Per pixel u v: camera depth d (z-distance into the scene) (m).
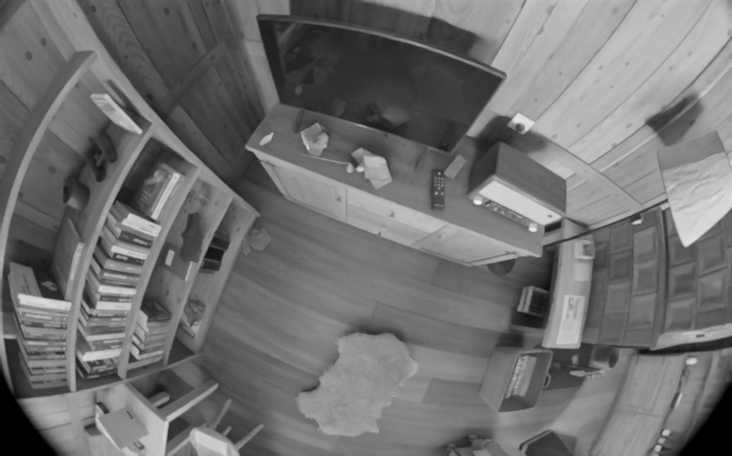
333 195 1.093
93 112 0.423
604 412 0.796
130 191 0.708
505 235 0.834
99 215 0.388
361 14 0.679
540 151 0.891
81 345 0.258
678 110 0.304
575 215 1.179
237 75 1.166
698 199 0.201
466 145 0.986
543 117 0.749
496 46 0.606
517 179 0.690
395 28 0.693
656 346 0.337
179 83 0.792
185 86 0.836
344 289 1.400
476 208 0.870
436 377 1.185
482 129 0.948
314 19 0.527
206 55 0.870
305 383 1.114
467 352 1.263
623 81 0.425
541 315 1.267
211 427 0.627
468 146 0.985
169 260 0.924
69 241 0.311
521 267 1.530
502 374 1.026
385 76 0.643
